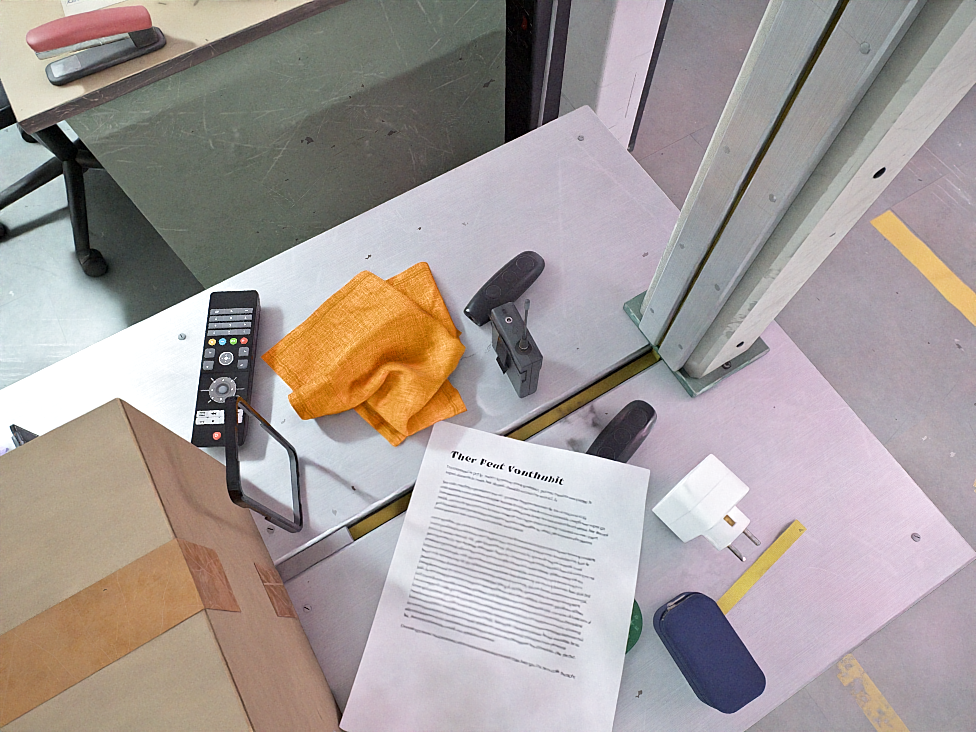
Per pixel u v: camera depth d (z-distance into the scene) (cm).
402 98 113.8
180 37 84.9
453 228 72.9
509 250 71.7
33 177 158.1
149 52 83.7
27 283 159.0
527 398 65.0
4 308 156.4
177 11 86.7
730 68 182.6
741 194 43.4
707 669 51.2
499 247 71.9
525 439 64.8
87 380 66.4
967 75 32.5
